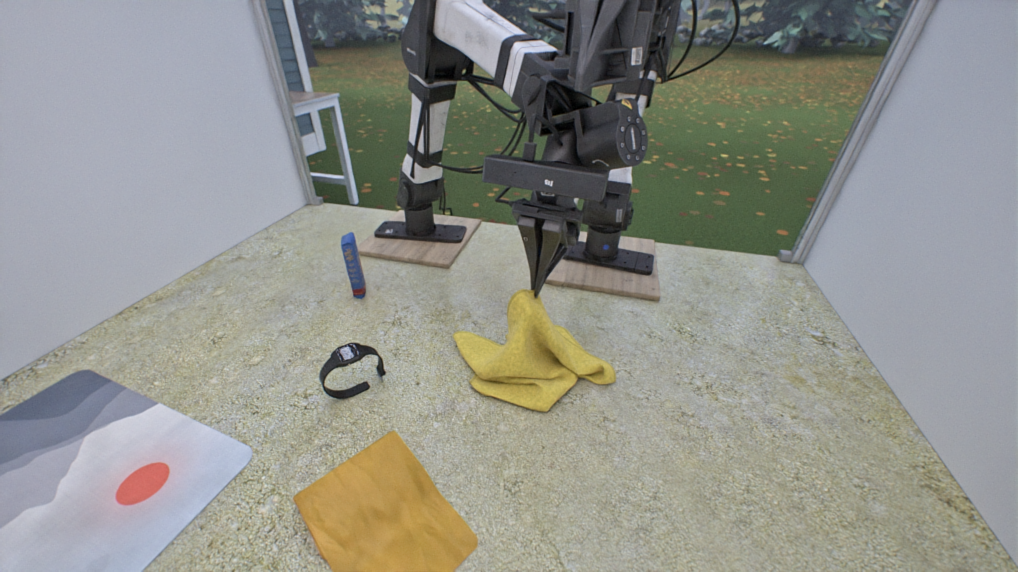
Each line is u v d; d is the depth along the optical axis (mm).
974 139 452
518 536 373
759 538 369
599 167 439
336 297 702
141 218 684
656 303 676
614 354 574
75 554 363
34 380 546
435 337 610
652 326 625
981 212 430
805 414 483
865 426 468
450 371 550
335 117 2718
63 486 417
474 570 350
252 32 833
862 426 468
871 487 408
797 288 708
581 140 435
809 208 2949
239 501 404
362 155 4282
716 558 356
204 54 744
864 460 432
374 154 4309
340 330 627
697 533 373
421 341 603
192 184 760
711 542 367
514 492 408
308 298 701
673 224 2749
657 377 536
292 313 665
